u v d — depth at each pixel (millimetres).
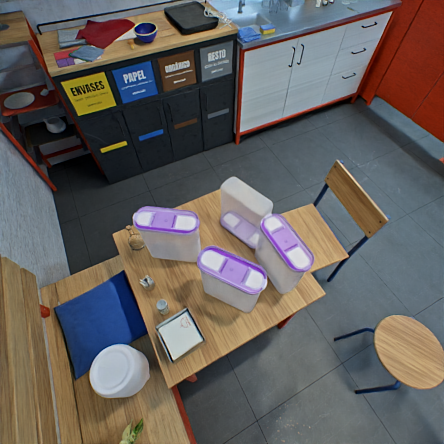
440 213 2253
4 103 1843
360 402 1546
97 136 1975
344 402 1545
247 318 1075
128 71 1744
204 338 964
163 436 1103
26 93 1911
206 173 2469
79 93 1708
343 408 1530
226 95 2235
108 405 1157
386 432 1478
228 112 2382
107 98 1810
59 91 1645
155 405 1157
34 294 1243
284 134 2763
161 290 1132
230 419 1497
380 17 2324
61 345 1280
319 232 1614
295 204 2290
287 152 2624
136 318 1283
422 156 2609
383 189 2386
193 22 1818
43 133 2095
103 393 889
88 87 1706
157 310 1088
